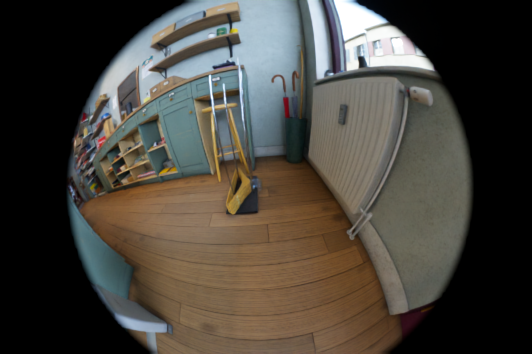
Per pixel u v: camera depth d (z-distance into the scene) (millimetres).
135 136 836
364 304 227
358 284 313
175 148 846
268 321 253
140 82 442
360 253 430
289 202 759
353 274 358
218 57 620
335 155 583
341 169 540
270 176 1015
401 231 252
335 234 545
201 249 499
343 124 446
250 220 657
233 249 513
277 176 1011
